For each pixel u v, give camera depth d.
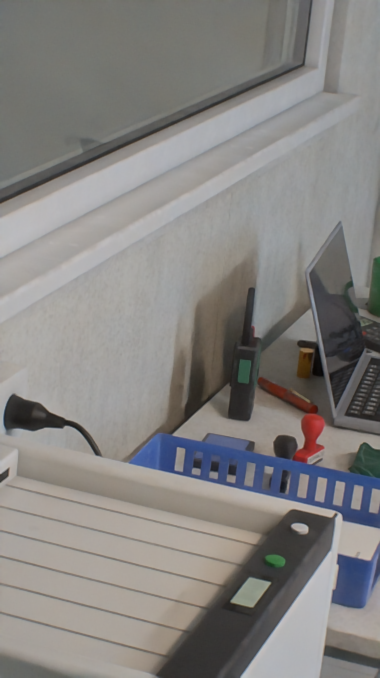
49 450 1.798
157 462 2.399
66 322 2.228
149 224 2.328
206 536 1.714
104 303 2.346
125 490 1.770
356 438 2.633
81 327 2.282
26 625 1.505
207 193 2.542
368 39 3.482
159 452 2.397
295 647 1.635
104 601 1.562
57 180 2.238
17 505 1.737
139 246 2.428
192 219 2.635
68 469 1.785
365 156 3.662
